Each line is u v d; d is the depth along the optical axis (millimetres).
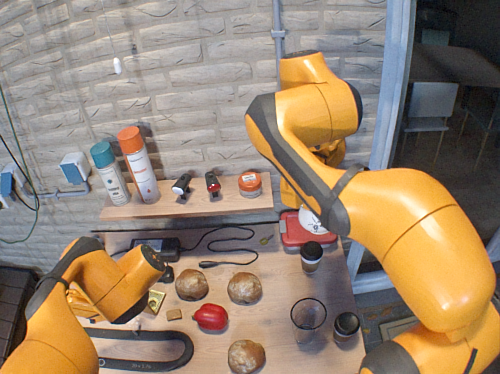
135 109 848
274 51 754
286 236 1000
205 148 944
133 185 1009
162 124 882
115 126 879
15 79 743
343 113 453
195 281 905
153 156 955
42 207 1100
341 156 704
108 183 878
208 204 918
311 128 453
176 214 903
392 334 1501
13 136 874
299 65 498
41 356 262
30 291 1308
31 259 1359
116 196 913
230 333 830
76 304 599
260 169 998
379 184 323
